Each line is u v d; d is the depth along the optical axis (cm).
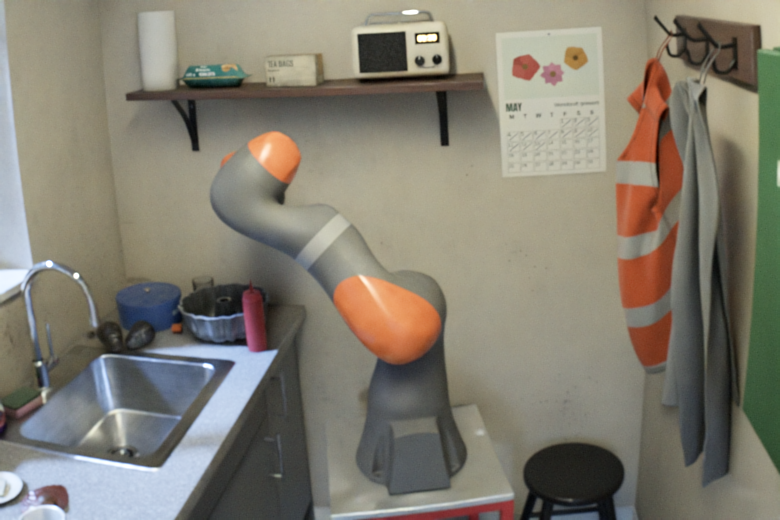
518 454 205.0
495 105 205.4
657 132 150.2
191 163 220.3
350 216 212.5
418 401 133.9
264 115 216.3
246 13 216.7
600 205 200.8
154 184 222.5
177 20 220.3
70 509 112.4
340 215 146.4
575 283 202.1
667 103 149.2
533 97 203.1
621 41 199.4
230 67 204.6
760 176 74.2
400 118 209.8
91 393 171.3
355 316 132.5
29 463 126.4
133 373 178.4
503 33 204.3
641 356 148.9
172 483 123.2
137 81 222.8
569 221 202.3
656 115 146.0
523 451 204.8
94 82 218.4
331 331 214.1
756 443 102.9
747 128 117.4
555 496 167.6
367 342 130.8
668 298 145.4
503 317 205.6
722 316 114.6
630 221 148.7
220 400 157.0
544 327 203.6
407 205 209.8
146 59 205.4
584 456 184.7
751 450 104.8
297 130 214.7
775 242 69.0
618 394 200.0
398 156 210.0
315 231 140.9
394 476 127.4
